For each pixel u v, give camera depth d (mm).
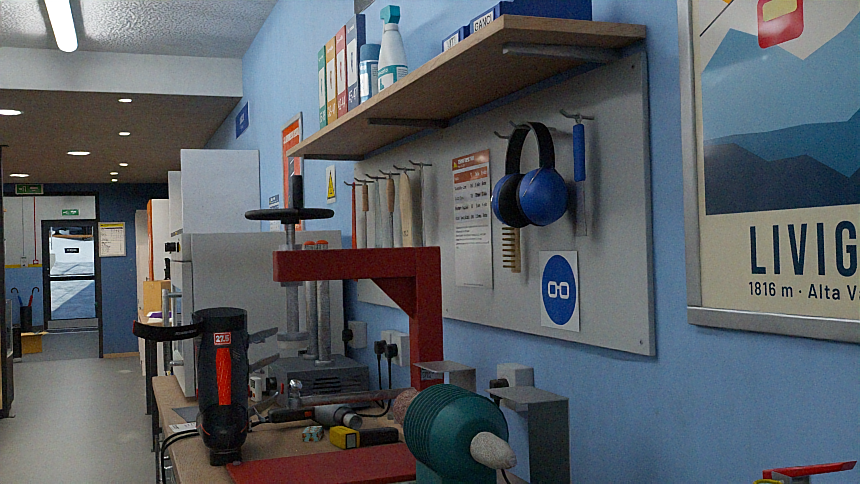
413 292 1844
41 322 15928
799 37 982
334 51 2544
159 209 8735
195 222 4646
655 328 1272
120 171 9861
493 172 1773
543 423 1287
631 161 1296
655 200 1264
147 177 10722
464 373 1580
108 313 11392
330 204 3203
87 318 16300
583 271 1438
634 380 1327
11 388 7643
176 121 6262
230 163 4716
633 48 1307
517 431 1727
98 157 8403
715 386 1146
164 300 2685
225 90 5301
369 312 2736
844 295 930
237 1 4116
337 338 2843
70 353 12012
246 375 1940
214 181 4685
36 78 4927
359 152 2674
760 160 1046
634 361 1326
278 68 4152
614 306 1351
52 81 4957
